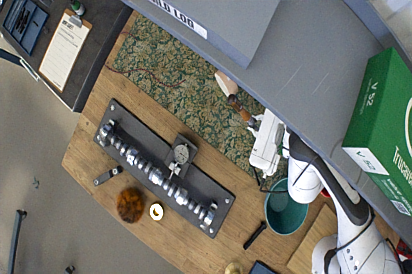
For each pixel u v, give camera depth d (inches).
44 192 73.38
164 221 38.14
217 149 38.44
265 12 11.07
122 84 38.78
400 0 10.08
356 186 12.54
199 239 38.06
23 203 73.21
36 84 74.52
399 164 9.73
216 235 38.08
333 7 12.78
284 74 12.64
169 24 12.72
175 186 35.18
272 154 27.60
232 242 38.04
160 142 37.88
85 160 38.42
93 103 38.69
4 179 73.45
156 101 38.66
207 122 38.56
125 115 38.00
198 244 38.03
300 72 12.65
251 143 38.47
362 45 12.71
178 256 37.97
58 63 38.71
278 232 33.75
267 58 12.67
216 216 37.55
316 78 12.64
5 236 72.71
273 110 12.84
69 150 38.46
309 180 20.81
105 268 72.68
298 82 12.63
